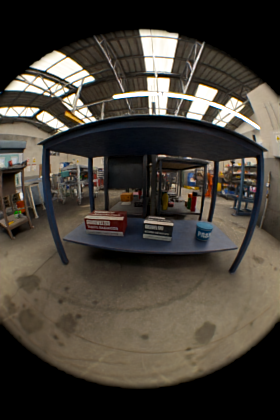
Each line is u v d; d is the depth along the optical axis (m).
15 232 0.890
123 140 0.548
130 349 0.186
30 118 2.406
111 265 0.727
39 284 0.408
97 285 0.541
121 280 0.601
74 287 0.489
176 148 0.670
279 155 0.458
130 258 0.814
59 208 2.081
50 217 0.554
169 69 1.402
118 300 0.458
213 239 0.710
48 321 0.206
